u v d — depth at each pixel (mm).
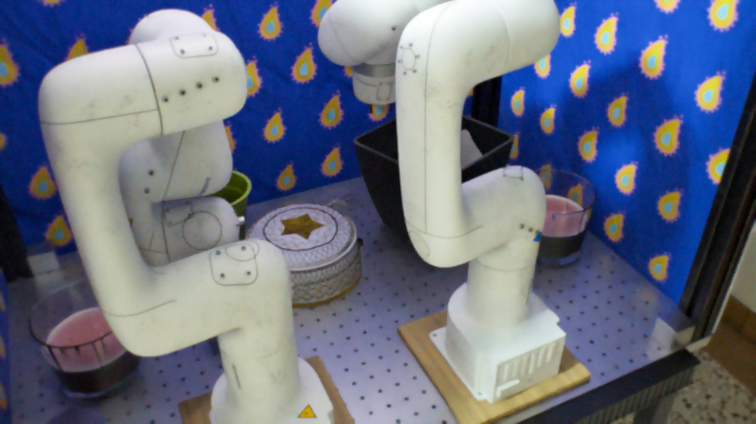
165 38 569
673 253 975
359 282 1044
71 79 520
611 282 1038
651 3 893
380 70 873
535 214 745
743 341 1877
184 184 701
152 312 585
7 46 904
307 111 1165
